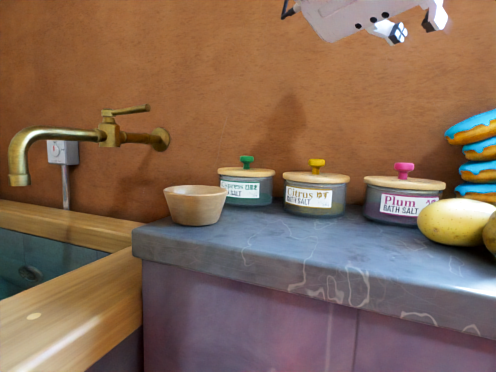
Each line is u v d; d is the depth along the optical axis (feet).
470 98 1.595
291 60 1.949
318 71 1.890
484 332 0.746
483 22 1.532
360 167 1.864
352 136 1.859
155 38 2.355
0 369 0.840
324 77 1.880
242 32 2.059
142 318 1.346
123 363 1.308
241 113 2.142
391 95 1.743
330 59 1.852
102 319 1.123
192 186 1.475
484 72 1.556
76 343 1.018
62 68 2.822
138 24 2.403
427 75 1.659
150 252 1.167
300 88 1.950
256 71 2.055
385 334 0.907
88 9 2.596
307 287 0.922
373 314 0.914
